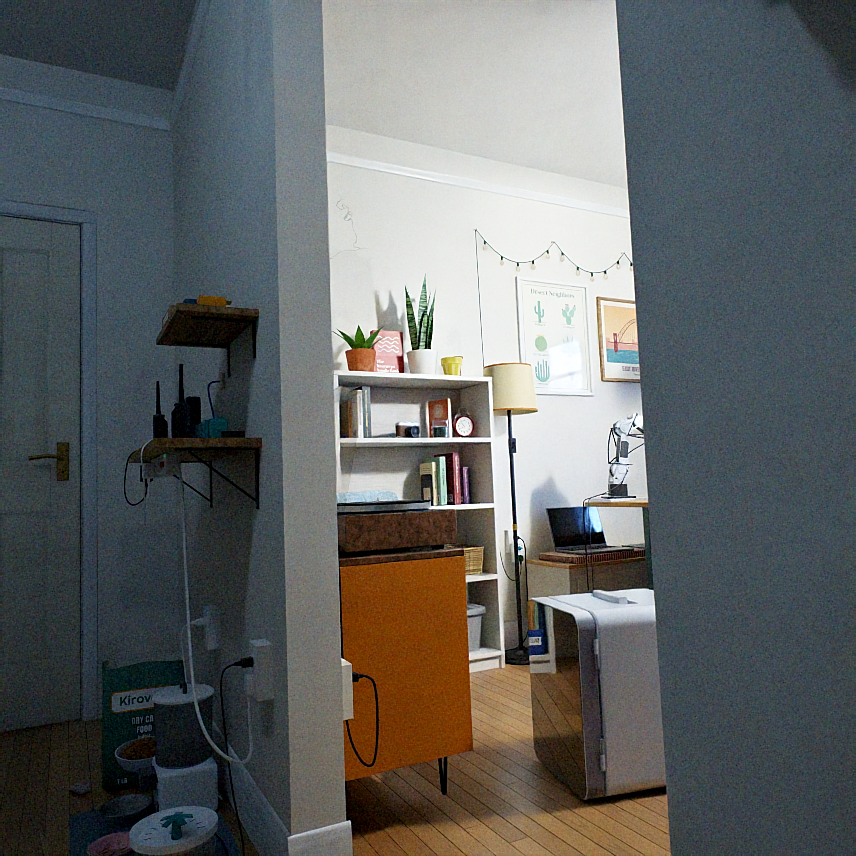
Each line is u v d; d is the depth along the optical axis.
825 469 0.427
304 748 1.460
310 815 1.454
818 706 0.431
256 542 1.696
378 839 1.687
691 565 0.519
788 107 0.449
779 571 0.455
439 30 2.711
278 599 1.521
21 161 2.749
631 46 0.574
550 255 3.934
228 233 1.992
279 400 1.516
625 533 4.006
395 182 3.516
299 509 1.501
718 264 0.498
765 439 0.464
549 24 2.701
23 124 2.764
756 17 0.470
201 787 1.849
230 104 1.971
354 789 1.975
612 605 1.960
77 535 2.737
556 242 3.963
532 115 3.365
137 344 2.886
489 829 1.715
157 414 1.992
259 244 1.674
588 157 3.825
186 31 2.658
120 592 2.774
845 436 0.416
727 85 0.491
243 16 1.828
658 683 1.883
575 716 1.860
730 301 0.489
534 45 2.827
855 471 0.411
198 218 2.441
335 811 1.479
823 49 0.429
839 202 0.420
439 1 2.549
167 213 2.989
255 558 1.705
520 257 3.836
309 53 1.607
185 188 2.707
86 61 2.815
